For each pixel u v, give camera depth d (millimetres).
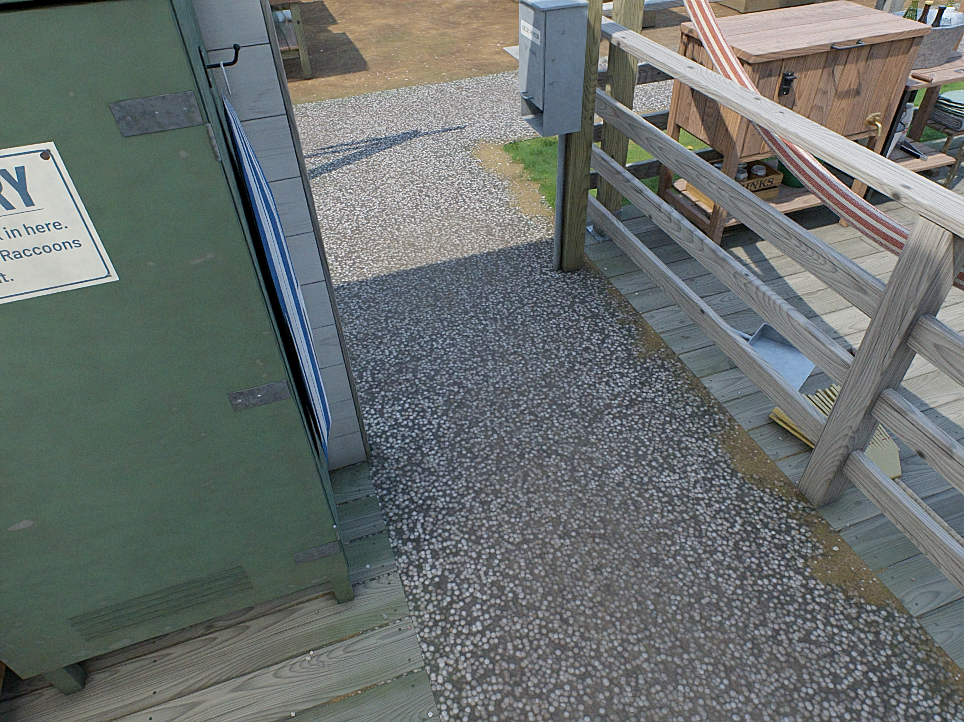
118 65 807
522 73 2405
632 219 3245
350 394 1927
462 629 1689
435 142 4034
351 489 2039
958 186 3382
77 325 993
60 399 1060
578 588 1764
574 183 2636
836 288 1681
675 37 5512
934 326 1443
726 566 1798
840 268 1652
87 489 1190
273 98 1358
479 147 3954
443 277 2912
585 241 3099
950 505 1921
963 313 2594
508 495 2003
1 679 1520
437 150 3943
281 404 1220
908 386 2297
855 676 1568
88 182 876
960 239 1342
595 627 1681
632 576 1785
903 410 1576
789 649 1622
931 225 1358
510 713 1532
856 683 1556
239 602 1544
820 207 3267
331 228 3275
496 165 3756
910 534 1650
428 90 4738
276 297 1208
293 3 4669
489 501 1989
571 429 2200
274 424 1244
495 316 2684
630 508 1952
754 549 1835
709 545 1849
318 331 1752
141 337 1041
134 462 1188
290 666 1630
